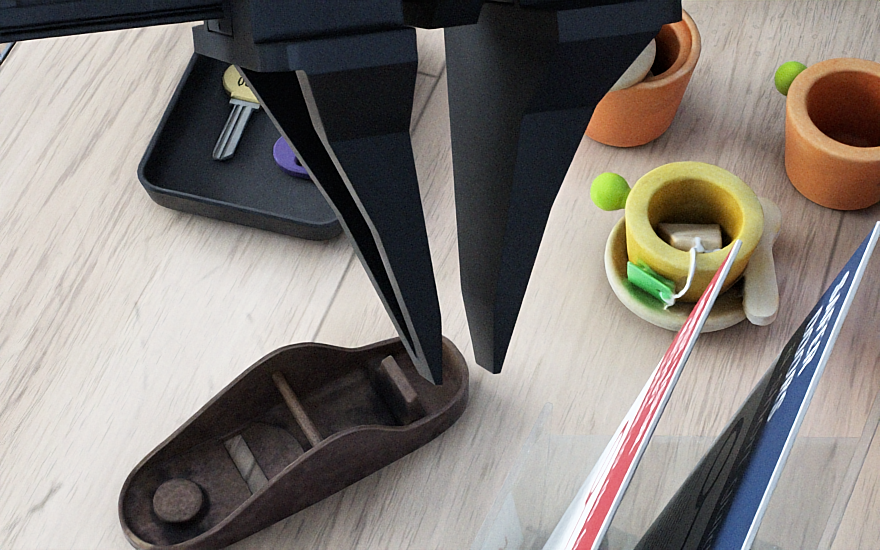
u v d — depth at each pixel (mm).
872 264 702
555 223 714
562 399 664
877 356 676
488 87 360
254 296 692
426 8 337
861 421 659
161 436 654
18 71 763
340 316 687
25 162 733
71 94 755
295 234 701
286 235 710
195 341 680
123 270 700
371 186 338
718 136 742
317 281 697
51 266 701
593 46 332
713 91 757
